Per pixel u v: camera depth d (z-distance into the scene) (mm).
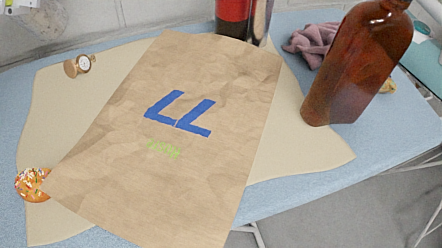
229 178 326
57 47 570
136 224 291
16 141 348
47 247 269
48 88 405
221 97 397
